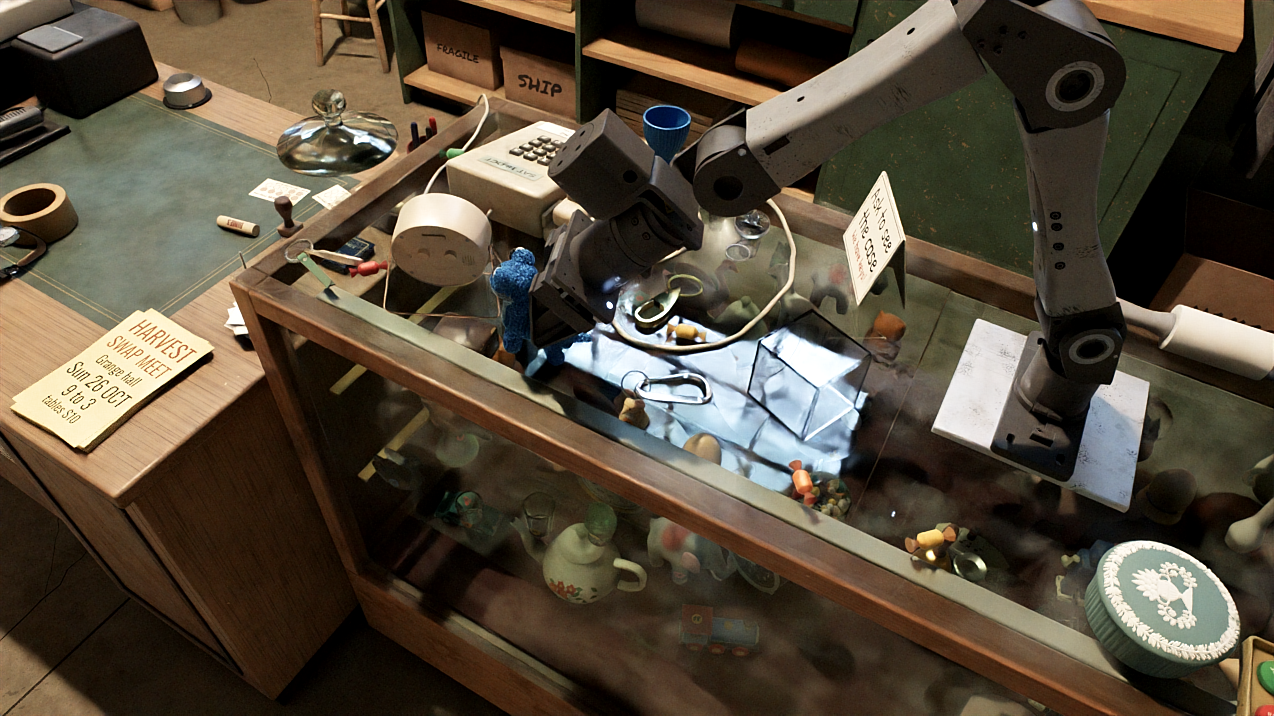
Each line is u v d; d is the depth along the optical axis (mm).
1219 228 2365
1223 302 2148
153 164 1433
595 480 798
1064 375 762
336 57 3334
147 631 1624
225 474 1135
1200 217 2372
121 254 1260
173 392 1070
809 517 749
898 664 1307
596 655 1302
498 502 1496
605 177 667
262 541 1266
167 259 1255
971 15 528
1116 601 634
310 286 1223
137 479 976
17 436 1036
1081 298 691
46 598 1664
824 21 2093
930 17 567
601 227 727
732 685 1275
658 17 2521
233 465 1143
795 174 639
